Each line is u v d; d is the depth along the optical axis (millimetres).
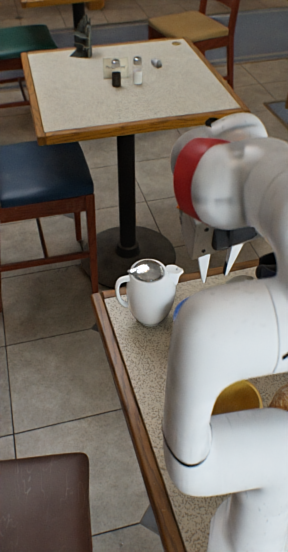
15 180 2241
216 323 515
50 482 1274
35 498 1244
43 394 2113
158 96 2125
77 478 1285
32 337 2330
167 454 651
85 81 2239
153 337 1207
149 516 1758
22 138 3631
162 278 1168
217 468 655
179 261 2688
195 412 559
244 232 813
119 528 1732
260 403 985
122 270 2593
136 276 1171
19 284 2577
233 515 762
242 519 741
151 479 961
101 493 1817
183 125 1999
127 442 1956
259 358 522
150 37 3816
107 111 2034
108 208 3027
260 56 4655
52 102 2096
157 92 2152
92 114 2017
